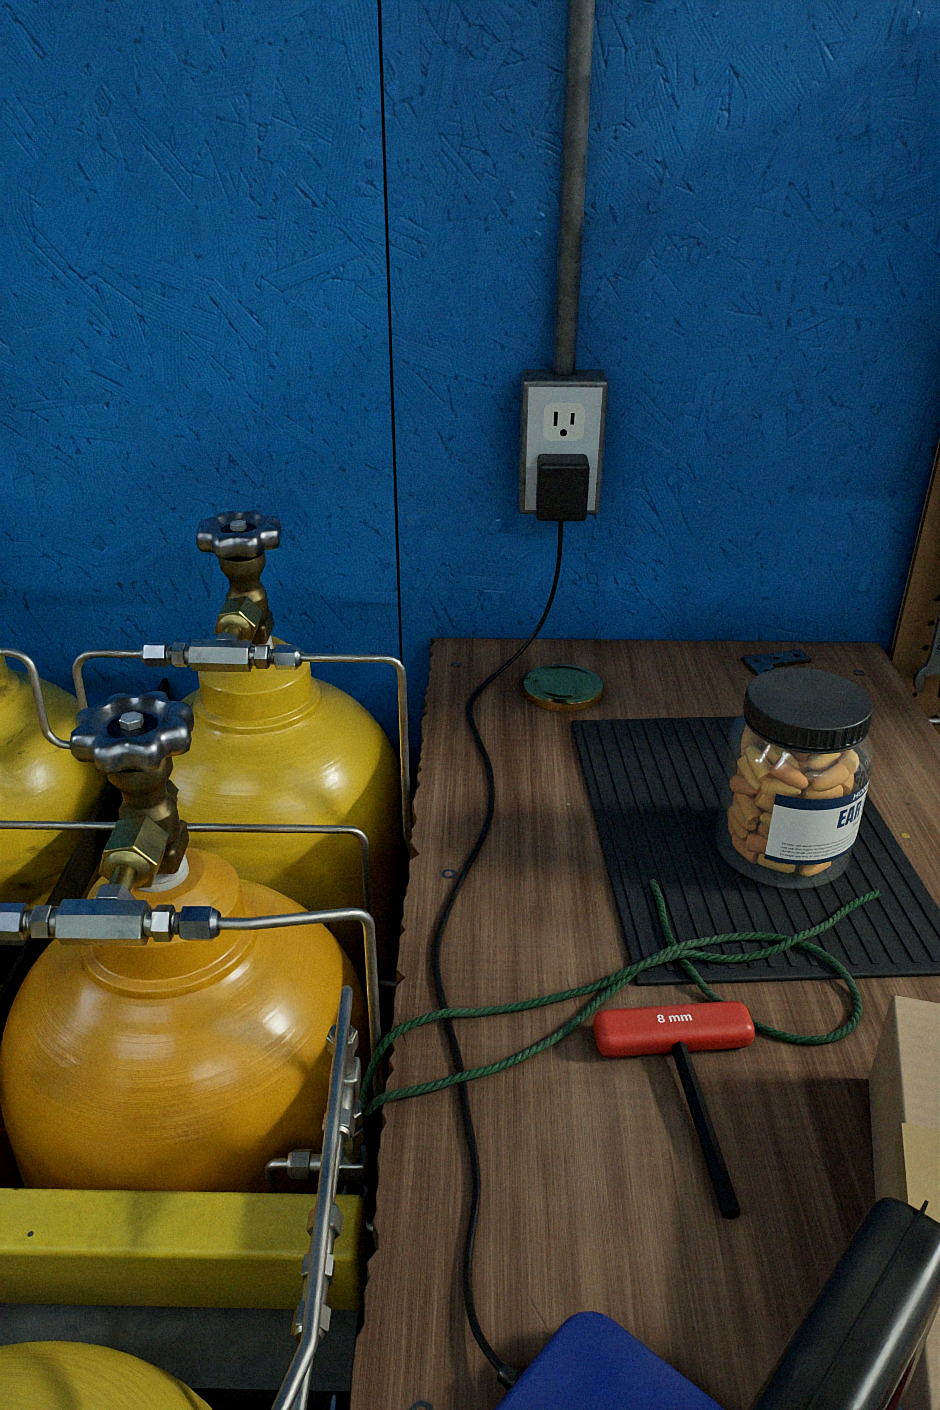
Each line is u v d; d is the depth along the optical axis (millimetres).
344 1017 516
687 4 787
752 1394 460
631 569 1014
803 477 965
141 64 813
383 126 841
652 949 681
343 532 1001
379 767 909
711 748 876
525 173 845
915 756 874
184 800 853
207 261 883
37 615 1052
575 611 1037
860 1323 289
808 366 916
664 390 929
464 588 1027
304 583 1028
